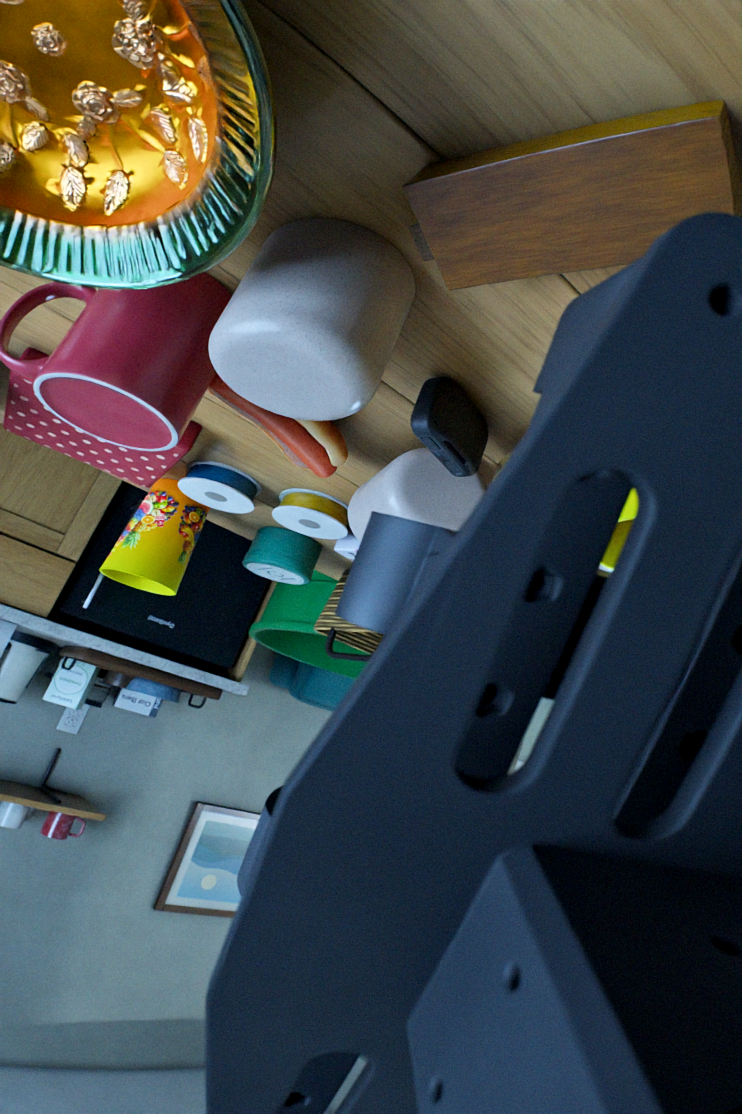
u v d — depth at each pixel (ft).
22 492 4.816
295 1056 0.192
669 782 0.228
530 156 0.673
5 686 5.625
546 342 1.077
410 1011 0.189
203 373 1.144
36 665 5.834
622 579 0.165
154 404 1.048
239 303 0.899
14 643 5.702
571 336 0.208
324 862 0.177
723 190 0.617
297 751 8.319
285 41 0.677
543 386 0.221
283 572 2.417
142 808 7.009
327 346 0.870
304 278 0.884
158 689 5.528
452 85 0.685
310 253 0.904
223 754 7.684
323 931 0.182
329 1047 0.192
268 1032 0.190
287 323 0.856
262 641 4.952
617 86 0.631
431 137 0.761
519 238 0.767
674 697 0.222
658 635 0.167
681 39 0.555
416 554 0.292
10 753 6.262
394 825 0.176
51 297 1.192
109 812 6.784
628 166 0.638
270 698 8.161
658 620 0.166
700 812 0.177
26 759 6.347
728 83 0.585
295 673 7.694
